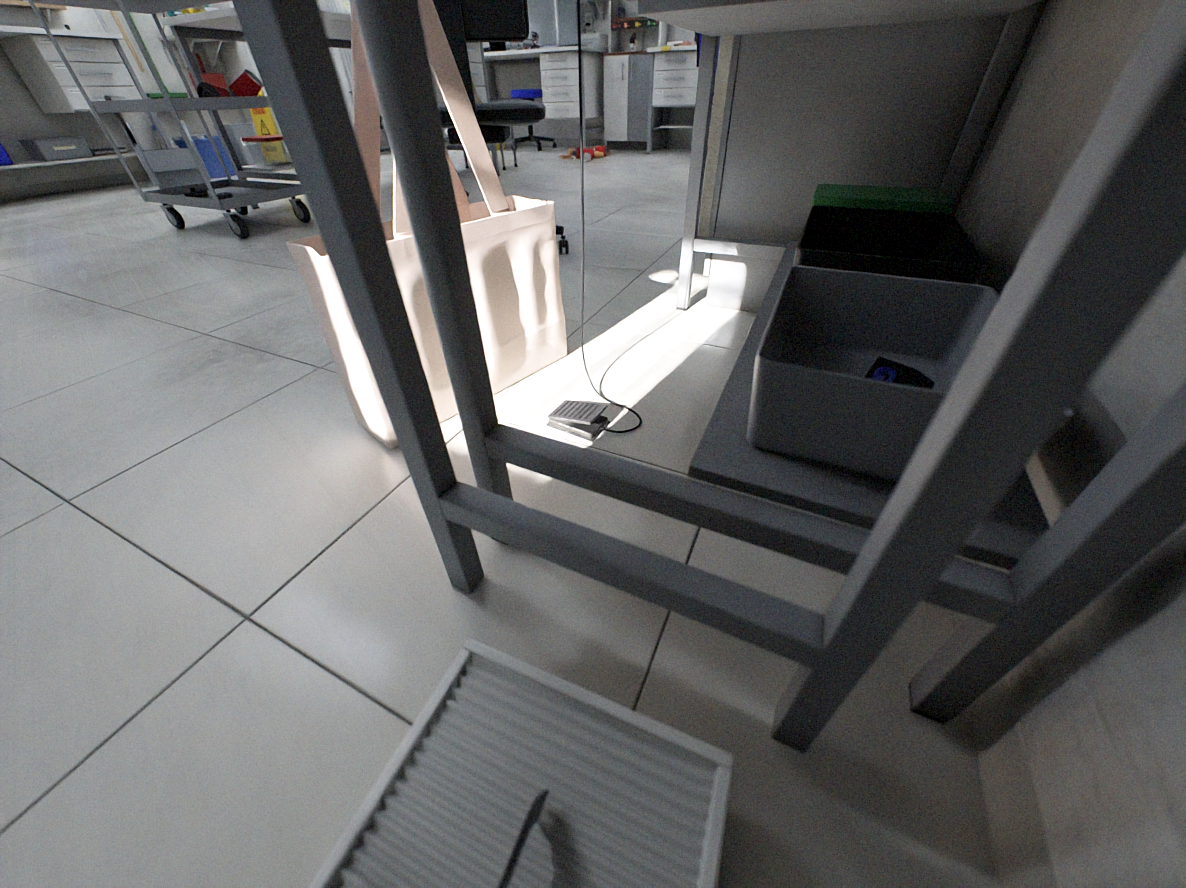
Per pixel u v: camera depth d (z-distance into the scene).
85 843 0.367
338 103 0.263
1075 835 0.285
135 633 0.512
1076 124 0.523
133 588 0.560
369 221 0.299
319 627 0.513
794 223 1.036
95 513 0.665
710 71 0.902
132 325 1.228
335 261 0.308
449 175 0.352
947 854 0.349
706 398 0.870
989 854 0.349
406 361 0.358
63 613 0.535
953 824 0.363
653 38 4.095
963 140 0.800
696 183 1.026
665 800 0.319
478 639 0.497
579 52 0.602
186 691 0.460
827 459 0.402
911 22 0.788
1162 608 0.268
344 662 0.481
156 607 0.538
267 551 0.601
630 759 0.334
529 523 0.410
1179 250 0.136
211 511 0.663
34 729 0.436
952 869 0.343
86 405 0.905
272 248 1.831
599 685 0.456
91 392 0.946
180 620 0.524
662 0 0.567
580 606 0.526
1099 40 0.523
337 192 0.275
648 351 1.032
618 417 0.827
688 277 1.157
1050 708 0.332
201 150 3.425
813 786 0.385
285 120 0.258
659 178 3.019
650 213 2.175
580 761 0.342
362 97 0.638
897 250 0.771
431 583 0.556
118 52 2.906
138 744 0.423
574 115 4.153
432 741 0.350
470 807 0.314
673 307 1.236
